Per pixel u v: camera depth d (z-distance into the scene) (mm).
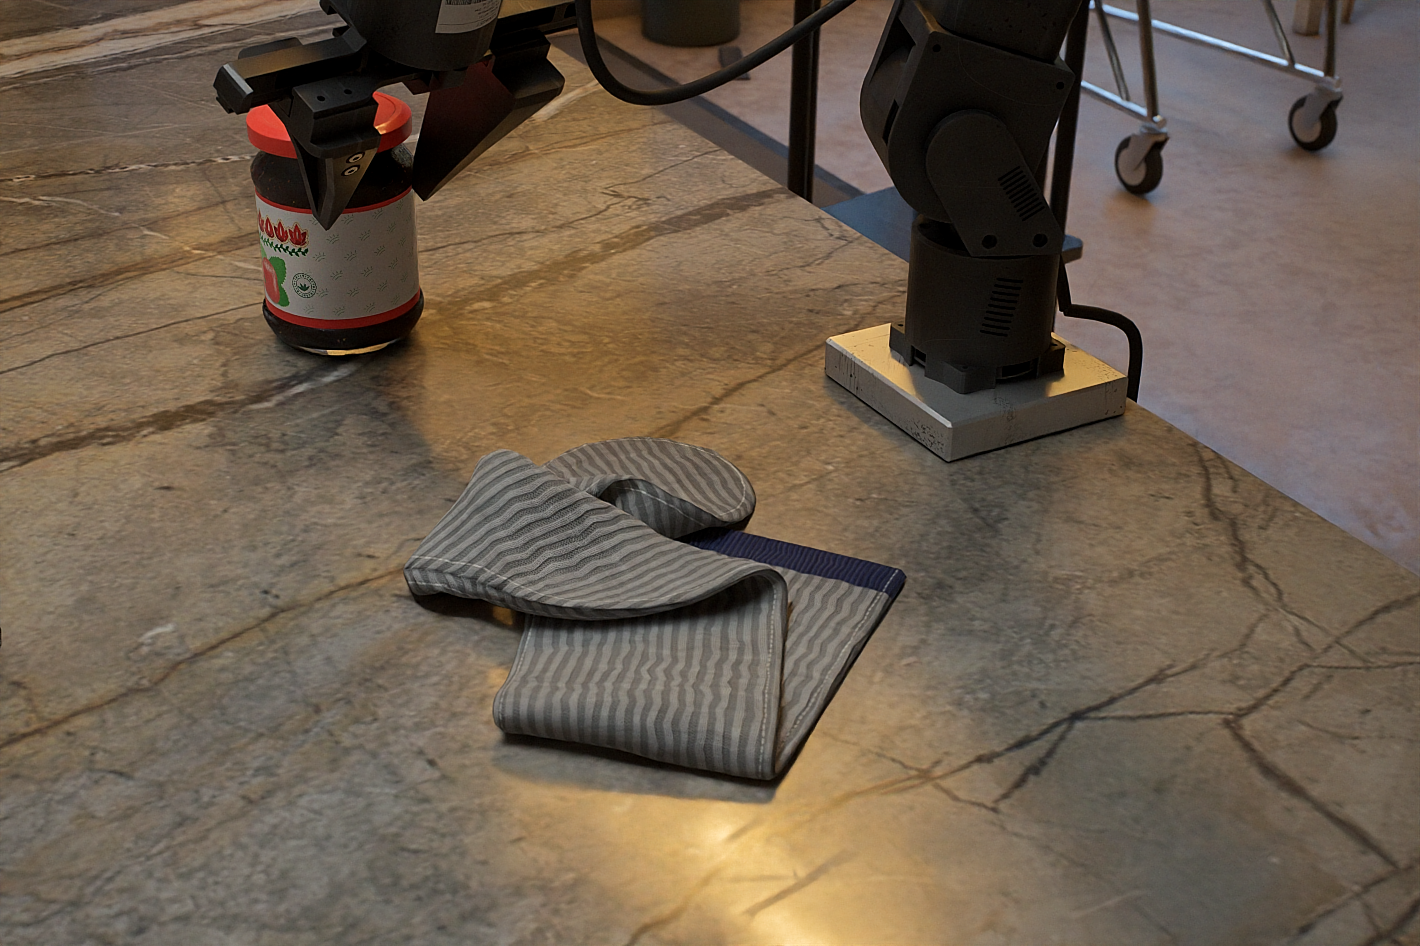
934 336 808
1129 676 664
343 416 819
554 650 661
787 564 716
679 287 940
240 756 618
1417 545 2321
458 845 583
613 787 608
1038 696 653
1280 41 3477
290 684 652
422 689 651
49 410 820
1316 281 2999
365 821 592
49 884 565
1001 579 717
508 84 800
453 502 759
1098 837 591
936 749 627
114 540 730
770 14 4198
